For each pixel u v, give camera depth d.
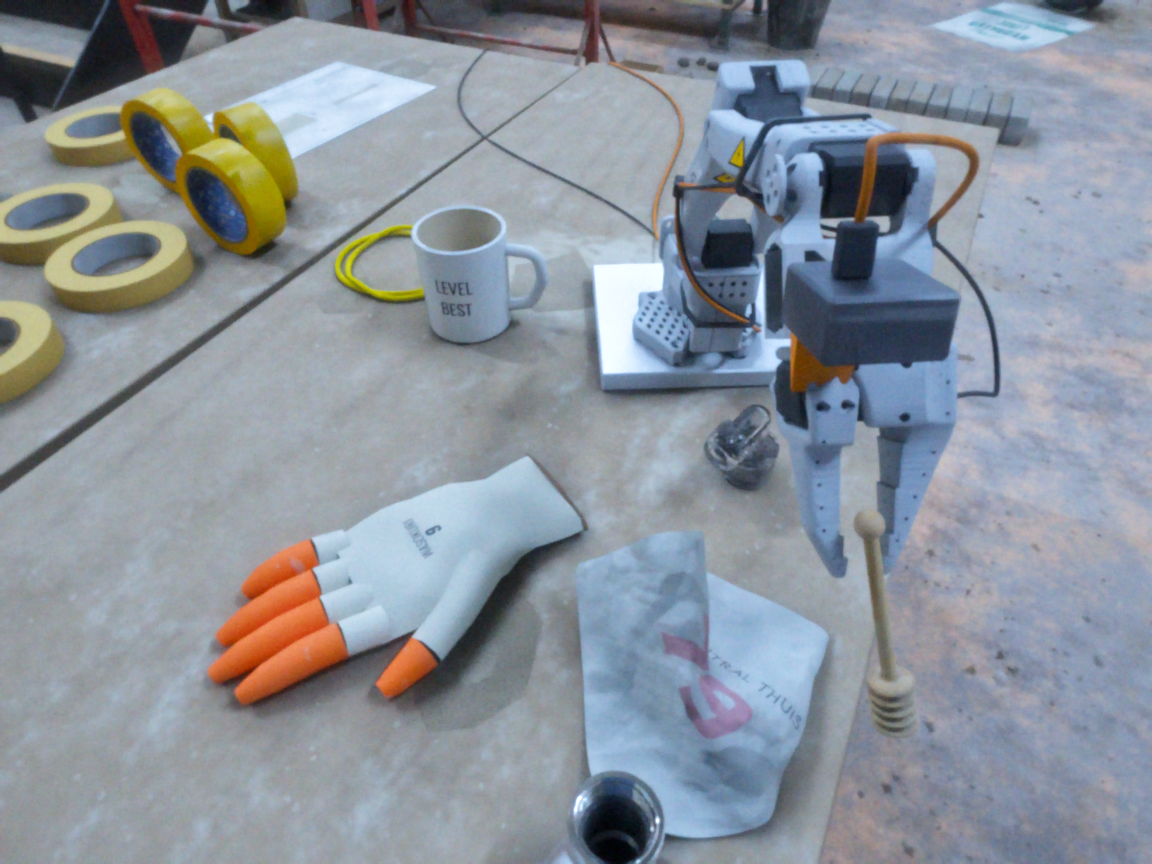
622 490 0.548
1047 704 1.193
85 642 0.466
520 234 0.811
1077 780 1.109
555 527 0.507
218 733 0.423
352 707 0.433
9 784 0.405
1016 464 1.562
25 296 0.739
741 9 3.826
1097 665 1.239
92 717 0.431
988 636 1.280
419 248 0.618
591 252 0.782
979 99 2.689
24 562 0.510
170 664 0.454
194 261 0.777
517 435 0.590
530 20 3.747
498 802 0.395
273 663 0.428
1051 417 1.660
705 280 0.536
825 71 2.918
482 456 0.575
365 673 0.448
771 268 0.312
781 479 0.553
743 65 0.429
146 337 0.689
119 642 0.465
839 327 0.231
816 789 0.397
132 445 0.589
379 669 0.450
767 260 0.318
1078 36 3.457
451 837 0.383
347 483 0.557
